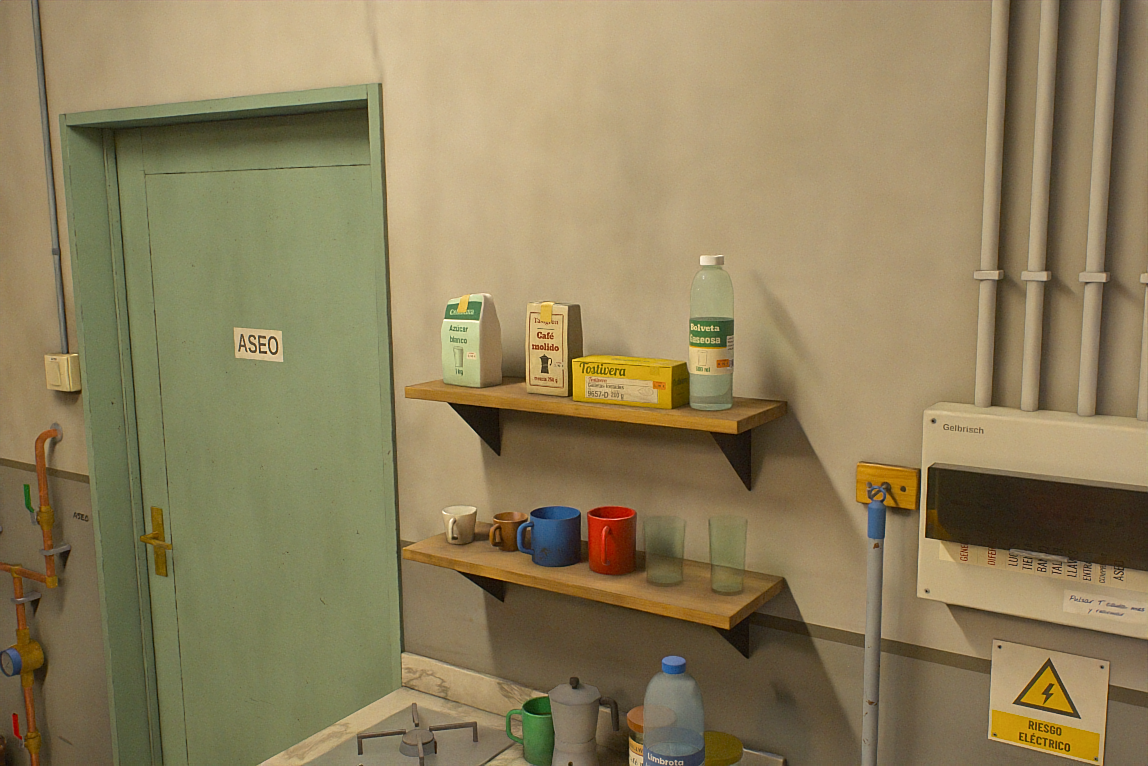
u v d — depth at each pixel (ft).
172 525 9.064
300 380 7.978
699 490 5.865
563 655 6.527
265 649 8.622
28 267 9.062
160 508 9.112
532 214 6.213
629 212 5.863
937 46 4.885
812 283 5.358
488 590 6.586
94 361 8.795
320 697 8.340
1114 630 4.581
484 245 6.431
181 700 9.323
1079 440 4.553
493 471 6.627
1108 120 4.480
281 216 7.851
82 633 9.377
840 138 5.183
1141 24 4.441
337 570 8.040
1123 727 4.850
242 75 7.353
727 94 5.465
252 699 8.799
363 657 8.016
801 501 5.549
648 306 5.881
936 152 4.951
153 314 8.806
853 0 5.061
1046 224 4.678
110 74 8.123
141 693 9.396
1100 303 4.603
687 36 5.541
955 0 4.817
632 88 5.753
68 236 8.694
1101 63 4.464
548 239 6.176
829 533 5.489
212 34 7.459
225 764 9.117
